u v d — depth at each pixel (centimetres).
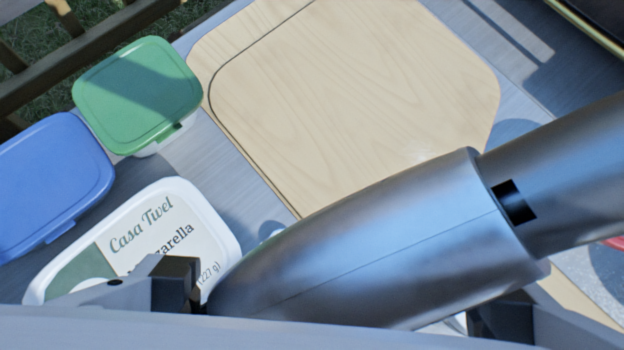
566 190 8.7
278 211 50.8
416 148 53.0
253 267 11.3
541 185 8.9
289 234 11.1
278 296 10.5
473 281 8.9
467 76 56.6
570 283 47.2
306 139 53.2
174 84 47.8
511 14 70.4
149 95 47.3
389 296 9.4
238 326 7.8
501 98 56.4
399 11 60.0
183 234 44.1
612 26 61.4
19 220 44.4
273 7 60.5
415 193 9.6
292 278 10.4
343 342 7.3
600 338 9.5
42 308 8.5
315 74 56.4
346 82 56.0
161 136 46.5
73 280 42.4
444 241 9.1
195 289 13.1
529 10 70.7
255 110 54.4
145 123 46.2
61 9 113.0
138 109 46.7
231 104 54.6
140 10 128.0
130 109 46.7
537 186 8.9
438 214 9.2
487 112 54.9
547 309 10.4
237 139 53.0
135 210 44.8
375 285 9.5
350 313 9.7
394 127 53.9
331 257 10.0
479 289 9.0
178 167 52.5
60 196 45.3
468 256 8.9
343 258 9.9
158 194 45.5
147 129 45.9
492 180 9.4
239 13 60.1
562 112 64.4
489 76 56.7
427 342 7.4
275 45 57.8
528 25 69.7
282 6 60.6
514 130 54.9
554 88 65.8
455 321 38.6
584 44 68.6
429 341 7.4
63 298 10.3
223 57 57.6
